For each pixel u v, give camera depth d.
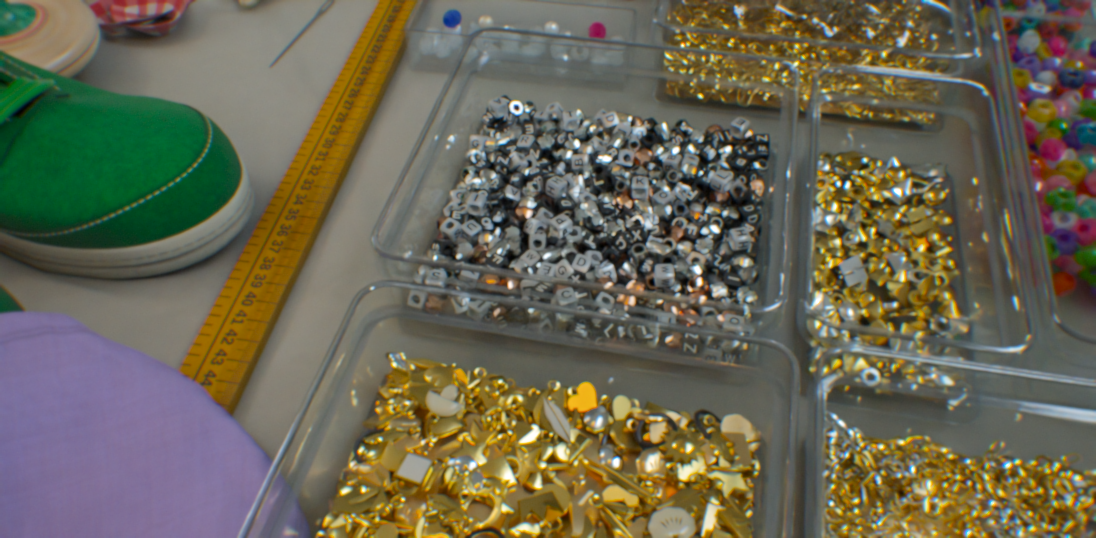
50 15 0.471
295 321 0.377
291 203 0.416
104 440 0.316
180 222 0.376
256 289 0.380
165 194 0.369
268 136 0.459
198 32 0.524
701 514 0.299
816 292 0.374
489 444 0.322
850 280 0.369
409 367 0.341
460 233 0.390
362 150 0.451
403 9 0.526
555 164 0.423
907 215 0.389
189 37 0.520
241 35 0.521
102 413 0.321
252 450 0.316
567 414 0.329
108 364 0.329
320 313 0.380
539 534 0.296
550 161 0.428
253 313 0.371
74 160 0.371
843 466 0.320
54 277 0.395
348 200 0.427
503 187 0.409
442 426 0.320
